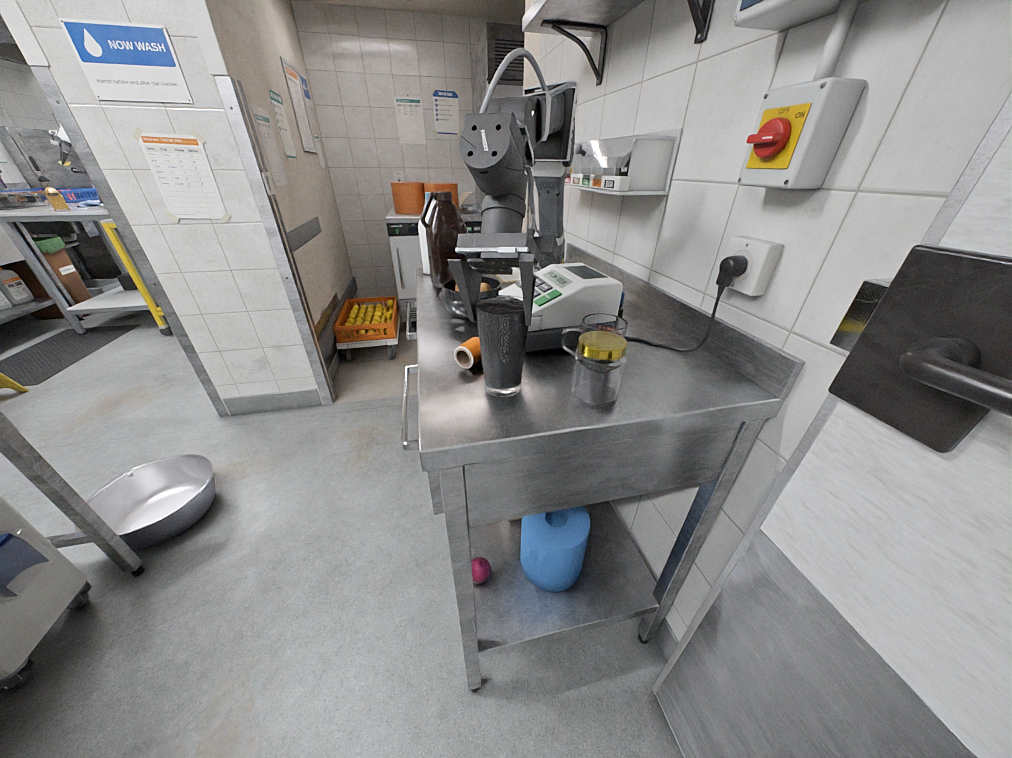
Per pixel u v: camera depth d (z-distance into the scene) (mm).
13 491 1516
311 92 2573
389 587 1184
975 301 297
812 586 477
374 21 2455
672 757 848
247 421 1938
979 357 297
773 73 542
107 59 1205
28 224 3191
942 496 342
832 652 460
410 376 2362
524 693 949
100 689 949
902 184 412
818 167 474
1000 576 311
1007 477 300
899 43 402
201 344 1753
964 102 359
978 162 296
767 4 458
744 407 564
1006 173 283
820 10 453
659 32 770
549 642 1051
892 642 395
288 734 877
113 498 1375
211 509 1445
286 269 1661
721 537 756
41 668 988
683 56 712
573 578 941
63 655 1014
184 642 1044
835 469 433
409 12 2470
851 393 394
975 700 335
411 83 2669
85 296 3228
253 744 862
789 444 583
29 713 907
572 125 618
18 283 2806
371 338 2450
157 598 1149
